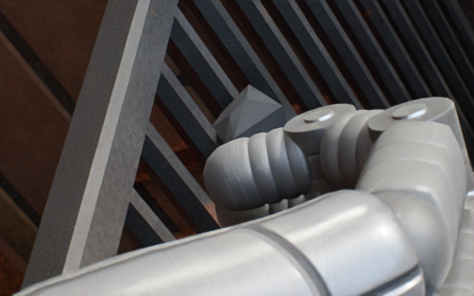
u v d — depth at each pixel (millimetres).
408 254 155
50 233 262
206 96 341
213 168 214
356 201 158
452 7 577
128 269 148
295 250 152
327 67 414
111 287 145
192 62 332
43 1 636
